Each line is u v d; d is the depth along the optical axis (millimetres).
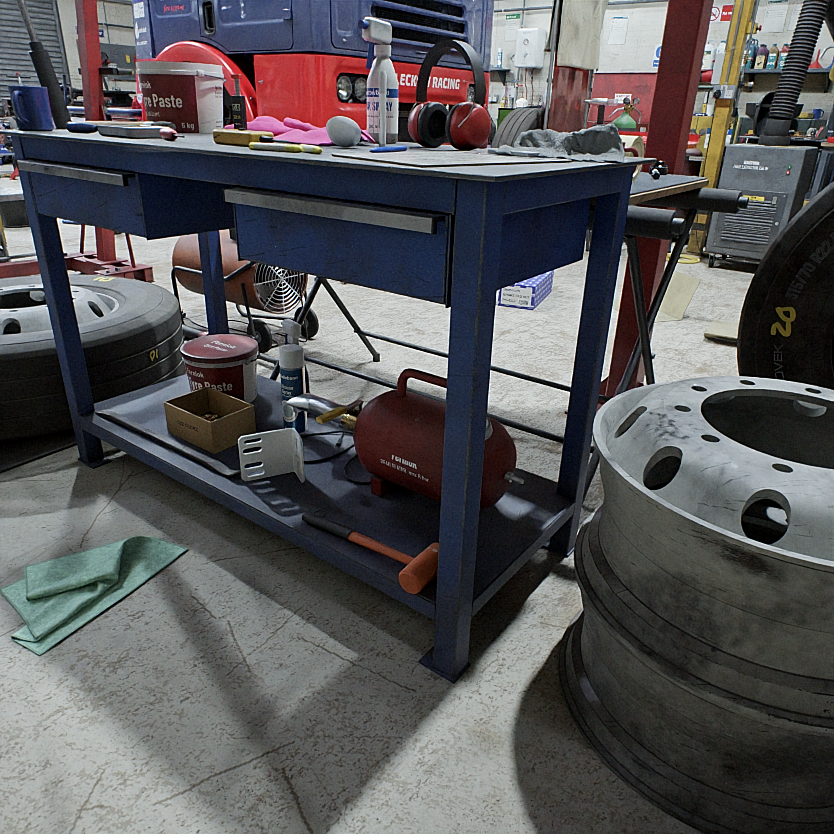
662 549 912
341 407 1519
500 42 8717
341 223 1031
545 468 1980
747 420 1277
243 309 3427
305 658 1272
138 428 1757
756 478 849
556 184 1015
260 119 1559
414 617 1383
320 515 1436
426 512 1458
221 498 1525
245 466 1621
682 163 2012
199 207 1445
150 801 1003
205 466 1615
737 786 971
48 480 1838
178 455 1662
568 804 1018
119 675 1222
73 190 1480
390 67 1423
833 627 821
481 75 1251
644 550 957
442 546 1130
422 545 1347
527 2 8346
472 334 949
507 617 1391
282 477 1578
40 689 1188
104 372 2055
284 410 1762
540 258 1162
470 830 977
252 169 1112
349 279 1060
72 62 11223
